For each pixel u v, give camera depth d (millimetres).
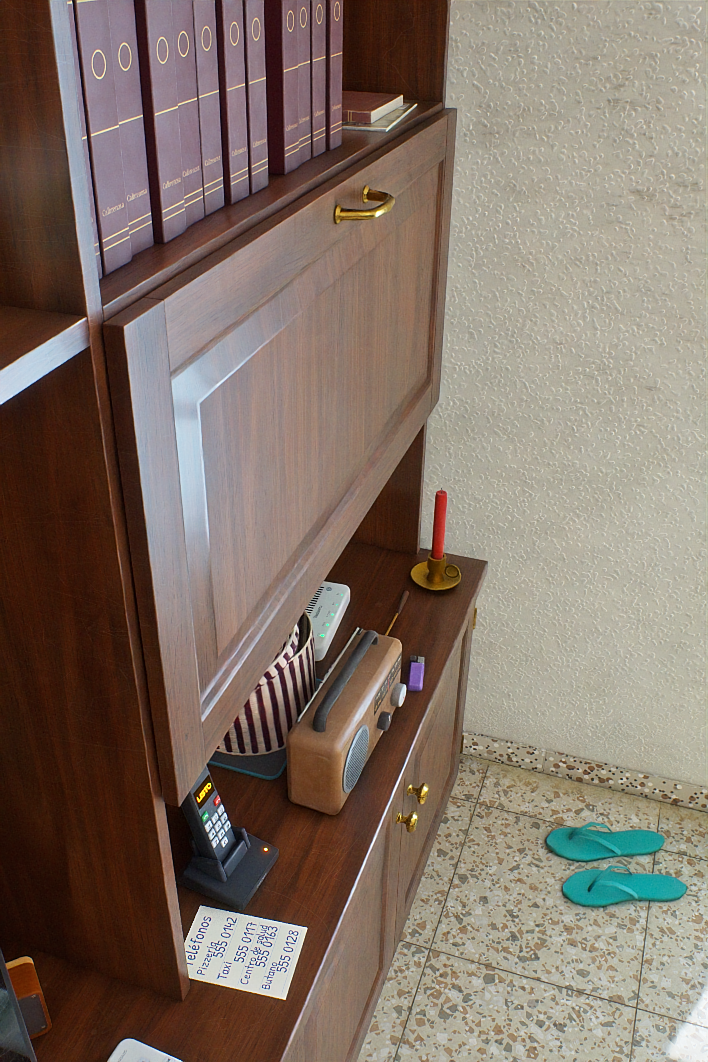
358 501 1370
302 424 1096
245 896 1233
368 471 1399
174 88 795
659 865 2095
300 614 1214
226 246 861
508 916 1985
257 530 1025
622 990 1846
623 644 2073
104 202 736
